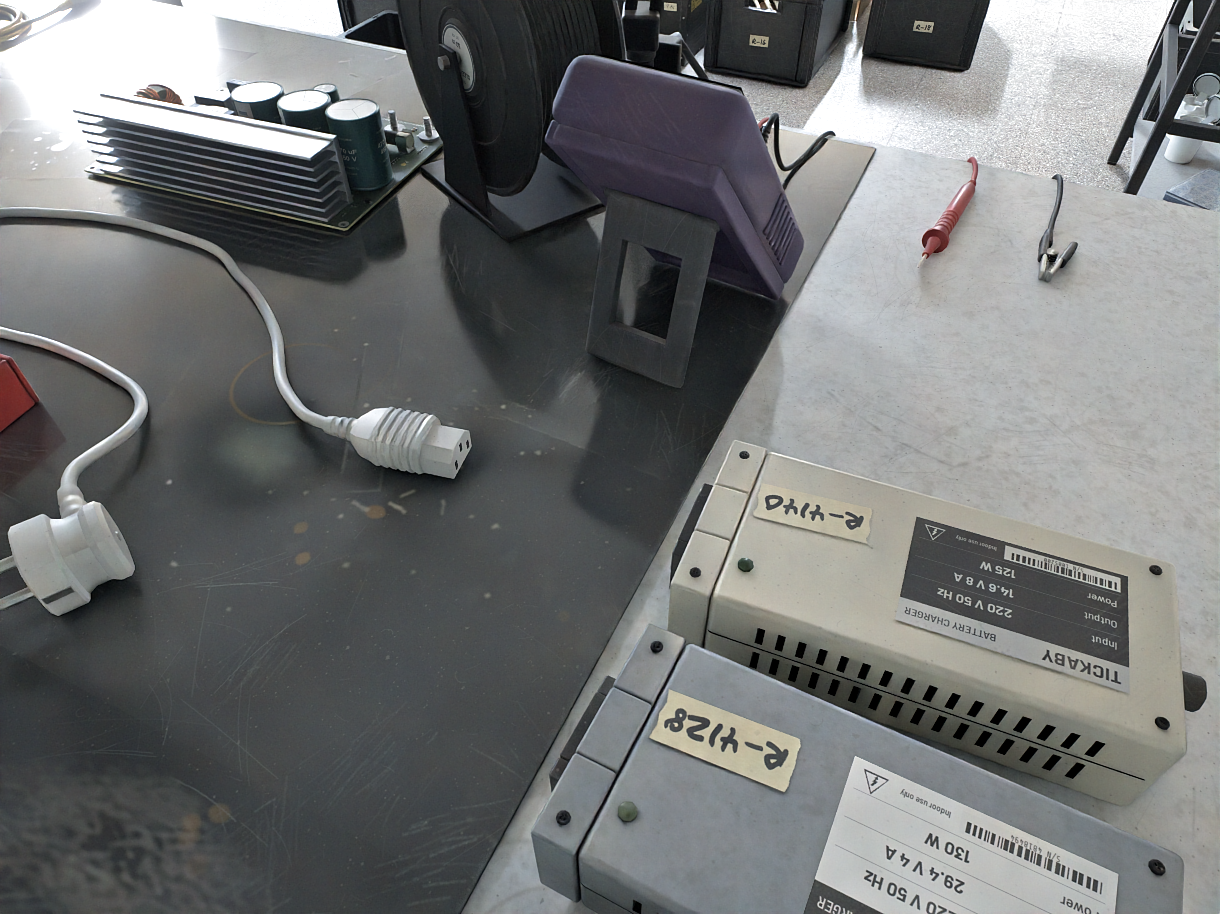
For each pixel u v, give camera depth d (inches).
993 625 11.49
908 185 23.56
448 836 11.34
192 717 12.53
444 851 11.21
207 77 28.46
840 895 9.14
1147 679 10.94
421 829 11.41
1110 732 10.54
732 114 13.38
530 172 19.99
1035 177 23.86
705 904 9.10
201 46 30.32
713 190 13.69
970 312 19.51
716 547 12.43
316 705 12.66
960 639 11.34
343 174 21.88
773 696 10.78
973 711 11.44
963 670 11.03
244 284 19.82
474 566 14.43
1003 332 18.99
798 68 118.26
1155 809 11.66
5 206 22.66
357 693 12.79
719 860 9.41
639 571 14.35
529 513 15.24
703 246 15.89
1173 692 10.81
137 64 29.21
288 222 22.09
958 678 11.00
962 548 12.39
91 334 18.84
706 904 9.10
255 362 18.17
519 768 11.99
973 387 17.71
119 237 21.59
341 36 110.40
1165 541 14.89
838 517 12.80
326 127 22.45
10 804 11.64
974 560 12.24
